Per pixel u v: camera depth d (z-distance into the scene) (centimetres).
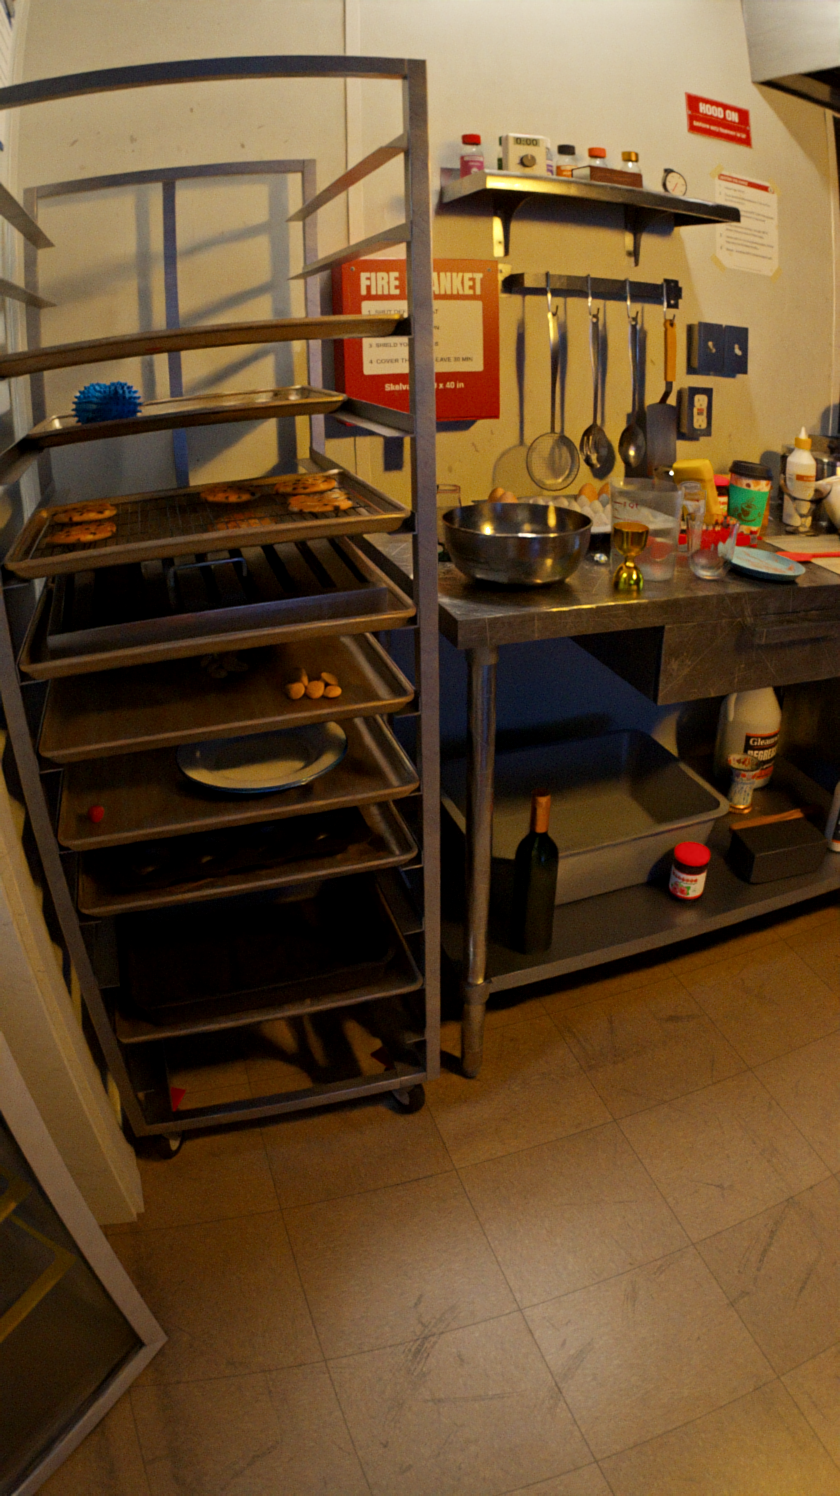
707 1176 129.2
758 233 162.1
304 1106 132.8
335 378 152.9
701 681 125.4
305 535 94.4
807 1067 148.9
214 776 112.4
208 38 115.0
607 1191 128.9
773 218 161.1
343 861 118.9
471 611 111.8
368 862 114.5
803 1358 92.8
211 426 151.3
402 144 78.5
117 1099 136.3
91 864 117.6
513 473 172.8
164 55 114.4
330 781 115.8
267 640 96.9
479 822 128.0
